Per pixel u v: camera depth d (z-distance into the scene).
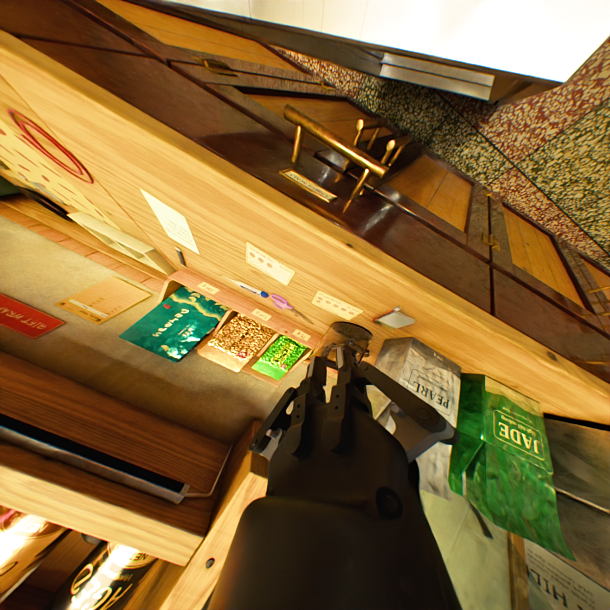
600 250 0.586
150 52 0.213
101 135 0.162
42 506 0.172
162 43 0.230
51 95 0.146
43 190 0.352
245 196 0.154
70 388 0.334
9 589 0.166
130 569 0.180
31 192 0.381
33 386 0.295
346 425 0.082
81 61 0.156
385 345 0.285
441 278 0.191
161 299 0.413
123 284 0.474
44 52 0.146
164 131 0.147
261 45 0.424
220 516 0.205
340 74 0.491
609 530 0.189
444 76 0.367
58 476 0.187
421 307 0.187
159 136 0.142
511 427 0.226
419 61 0.364
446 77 0.367
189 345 0.405
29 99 0.160
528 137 0.454
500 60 0.087
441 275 0.194
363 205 0.208
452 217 0.315
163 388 0.407
